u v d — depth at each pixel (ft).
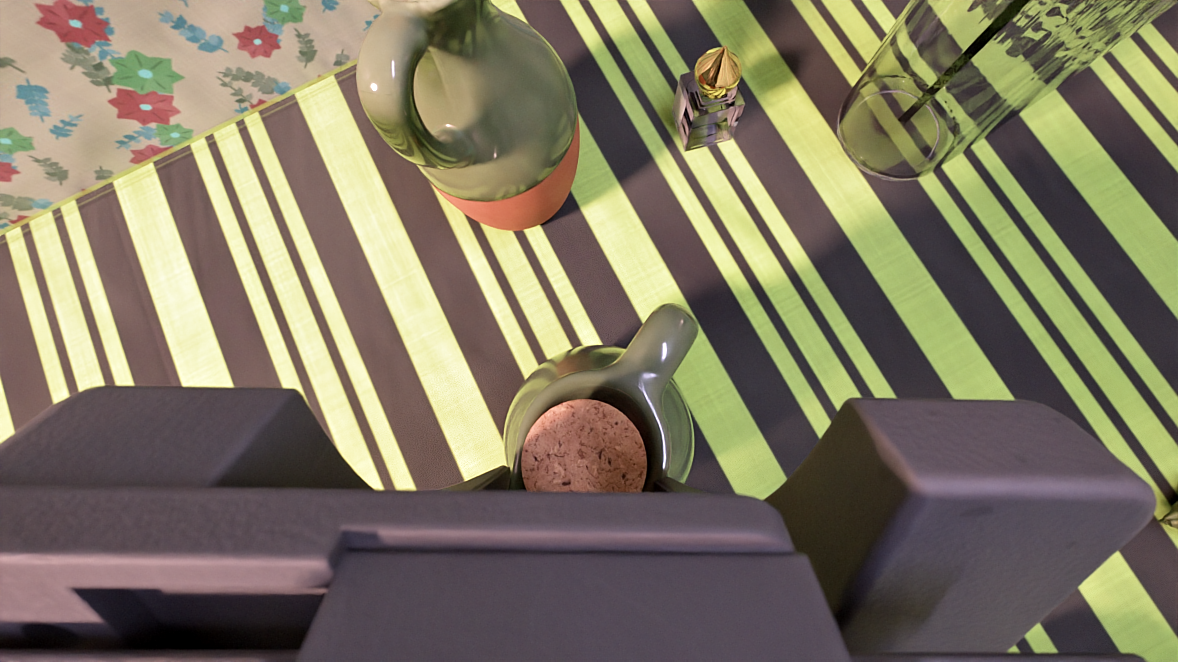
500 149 0.657
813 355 0.893
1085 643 0.790
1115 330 0.873
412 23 0.469
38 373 0.965
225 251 0.991
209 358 0.952
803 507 0.166
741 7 1.028
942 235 0.920
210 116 1.004
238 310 0.967
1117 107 0.947
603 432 0.373
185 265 0.990
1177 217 0.903
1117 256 0.896
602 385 0.421
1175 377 0.854
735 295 0.920
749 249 0.935
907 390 0.874
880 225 0.930
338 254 0.977
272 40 0.924
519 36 0.620
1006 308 0.890
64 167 0.957
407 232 0.977
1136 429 0.842
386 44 0.453
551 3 1.054
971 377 0.872
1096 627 0.793
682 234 0.947
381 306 0.953
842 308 0.906
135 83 0.879
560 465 0.372
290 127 1.034
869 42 0.999
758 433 0.874
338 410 0.921
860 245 0.925
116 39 0.804
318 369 0.937
